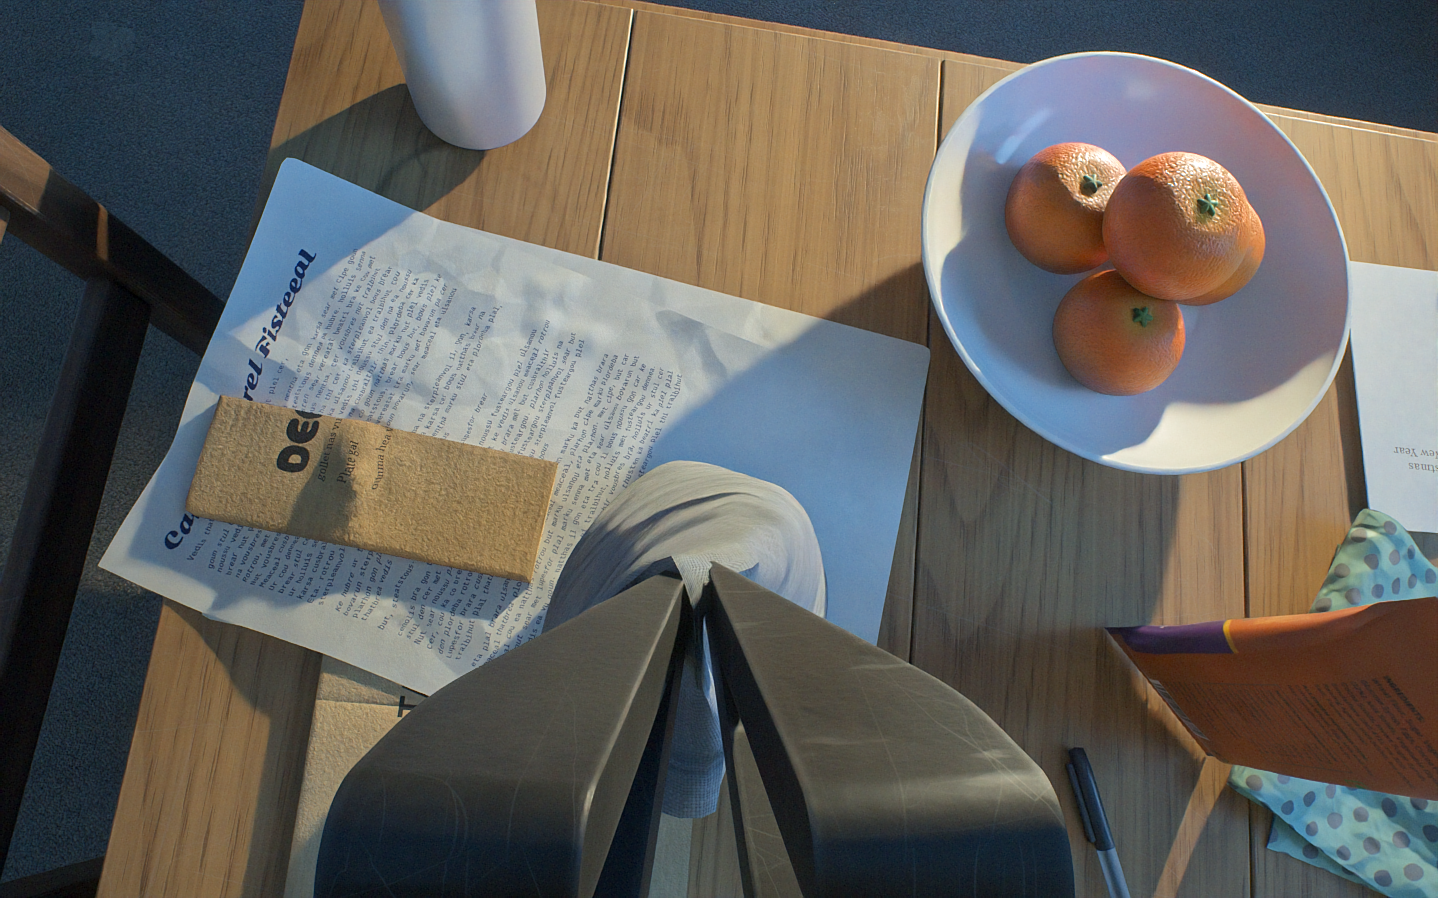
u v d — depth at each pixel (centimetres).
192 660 40.7
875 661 9.8
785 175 48.8
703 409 45.4
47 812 105.5
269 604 41.3
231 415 42.7
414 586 41.9
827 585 41.0
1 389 114.8
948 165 45.6
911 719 8.4
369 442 42.4
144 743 39.8
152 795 39.4
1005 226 48.3
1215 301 46.4
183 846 39.2
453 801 7.0
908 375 47.1
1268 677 33.0
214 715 40.4
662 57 49.5
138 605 111.2
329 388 43.7
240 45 127.9
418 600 41.7
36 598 51.4
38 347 116.4
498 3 37.4
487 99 42.6
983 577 45.3
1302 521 47.8
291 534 41.6
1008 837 6.9
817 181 48.9
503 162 47.3
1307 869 44.0
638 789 11.3
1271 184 48.1
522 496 42.8
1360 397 49.2
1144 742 44.5
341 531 41.6
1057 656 44.9
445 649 41.4
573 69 48.8
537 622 42.1
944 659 44.3
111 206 121.2
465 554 42.0
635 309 46.2
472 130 44.7
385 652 41.1
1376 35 149.2
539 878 6.7
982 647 44.6
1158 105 48.6
